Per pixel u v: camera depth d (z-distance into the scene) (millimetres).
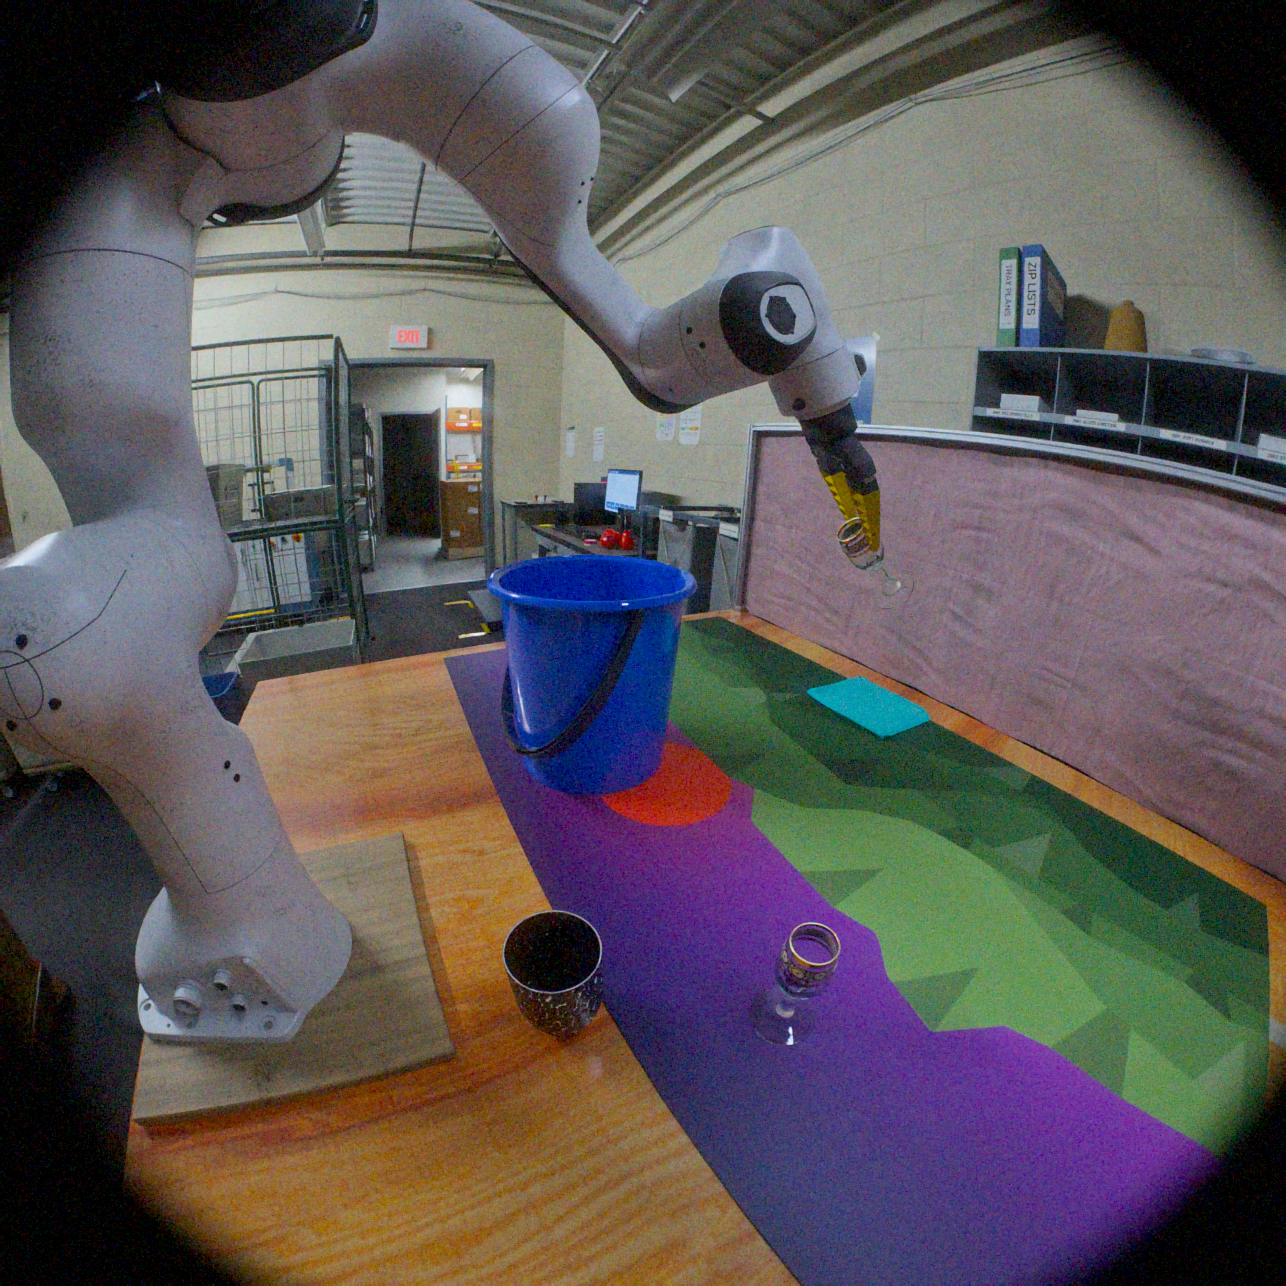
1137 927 362
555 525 3133
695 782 655
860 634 1105
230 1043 226
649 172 2488
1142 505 533
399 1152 205
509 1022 322
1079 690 677
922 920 427
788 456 1196
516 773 645
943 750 747
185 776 200
